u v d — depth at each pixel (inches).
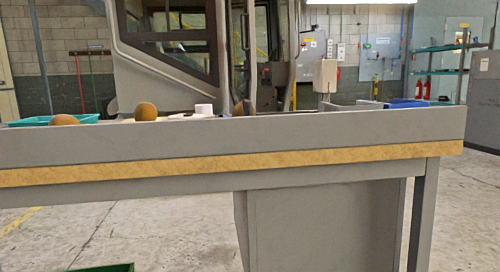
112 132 24.86
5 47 220.88
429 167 30.86
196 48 151.33
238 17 239.84
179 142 25.76
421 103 31.24
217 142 26.20
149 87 100.56
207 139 26.03
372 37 256.98
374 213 34.10
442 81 268.03
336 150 27.83
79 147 24.76
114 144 25.08
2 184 24.57
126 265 46.46
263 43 246.55
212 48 100.48
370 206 33.84
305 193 32.44
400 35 256.73
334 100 264.62
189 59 204.09
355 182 32.96
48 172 24.85
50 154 24.57
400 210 34.47
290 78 118.83
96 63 233.11
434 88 268.41
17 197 26.08
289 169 28.88
